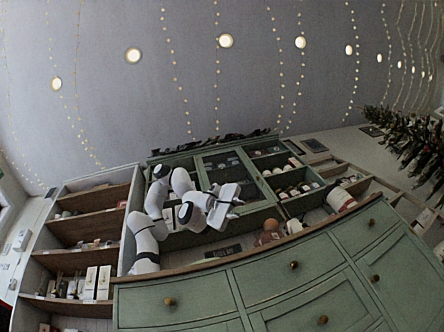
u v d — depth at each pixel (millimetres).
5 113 1074
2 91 935
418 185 1070
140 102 1655
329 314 410
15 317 328
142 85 1568
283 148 1720
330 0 1390
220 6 1313
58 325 575
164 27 1314
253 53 1664
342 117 2464
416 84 2548
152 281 568
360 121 2630
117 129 1729
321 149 2058
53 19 859
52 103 1314
